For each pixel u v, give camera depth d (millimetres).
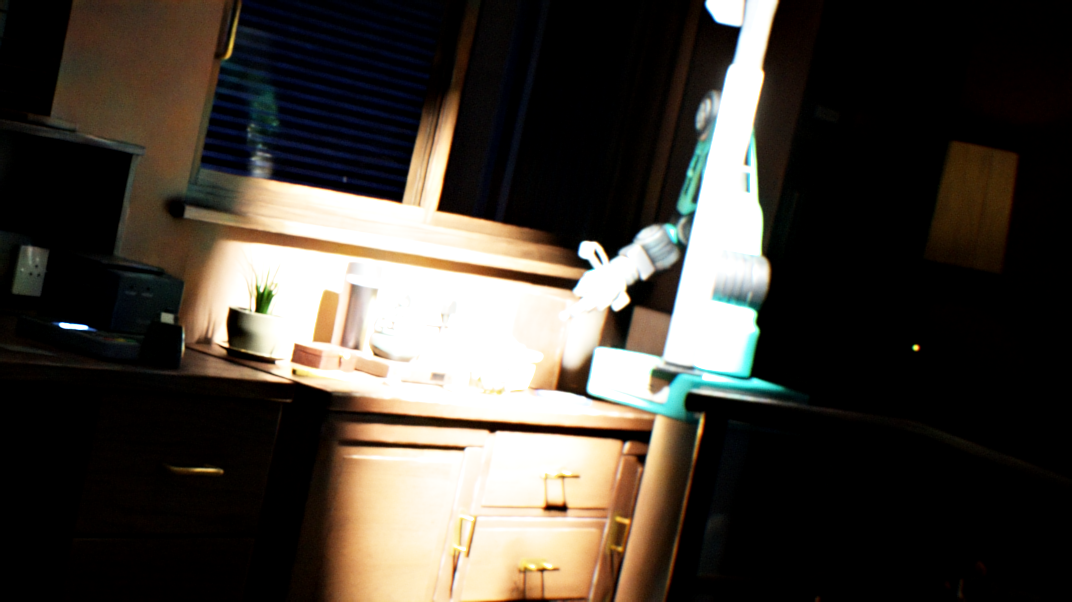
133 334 3153
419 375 3858
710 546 3574
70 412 2904
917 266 5093
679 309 3461
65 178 3503
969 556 5399
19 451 2980
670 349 3467
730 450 3555
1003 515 5341
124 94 3575
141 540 2978
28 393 2976
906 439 2541
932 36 5081
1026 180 5370
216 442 3044
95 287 3154
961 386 5453
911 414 5549
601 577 4199
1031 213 5353
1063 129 5310
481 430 3802
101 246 3451
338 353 3783
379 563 3686
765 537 4859
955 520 5435
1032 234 5347
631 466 4188
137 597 2997
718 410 2752
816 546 5213
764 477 5089
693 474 2775
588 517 4141
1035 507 5282
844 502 2610
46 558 2916
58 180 3493
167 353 2990
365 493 3616
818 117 4712
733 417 2738
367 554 3657
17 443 2985
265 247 3904
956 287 5486
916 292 5567
